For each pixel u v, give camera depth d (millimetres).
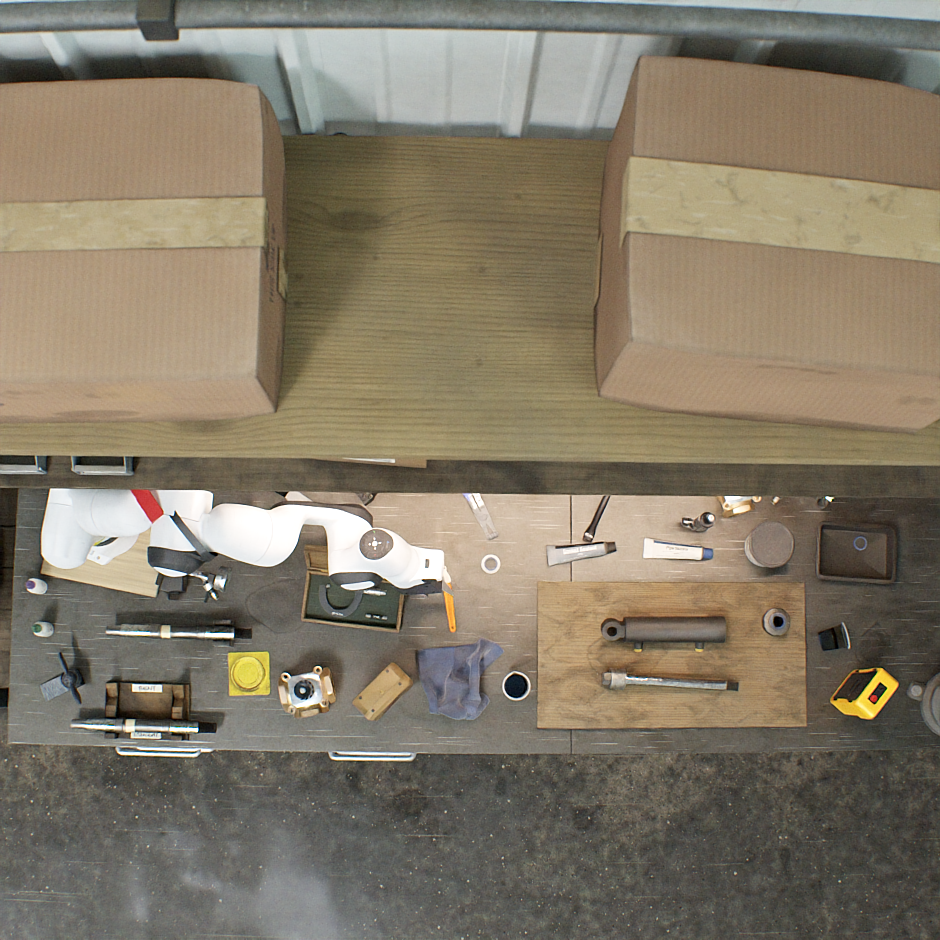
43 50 1251
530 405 1375
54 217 1187
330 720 3004
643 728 3019
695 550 3052
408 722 3008
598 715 3009
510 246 1402
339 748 2994
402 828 3841
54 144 1199
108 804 3827
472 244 1401
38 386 1181
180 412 1326
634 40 1239
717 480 2323
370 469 2310
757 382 1238
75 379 1165
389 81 1335
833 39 1038
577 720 3007
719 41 1236
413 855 3829
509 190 1412
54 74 1306
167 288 1180
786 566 3087
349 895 3805
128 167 1197
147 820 3823
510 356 1383
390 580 2762
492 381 1378
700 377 1228
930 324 1131
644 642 3039
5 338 1169
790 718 3019
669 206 1140
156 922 3776
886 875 3851
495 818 3853
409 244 1399
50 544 2661
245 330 1176
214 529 2487
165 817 3826
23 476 2292
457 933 3796
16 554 3044
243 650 3024
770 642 3046
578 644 3034
